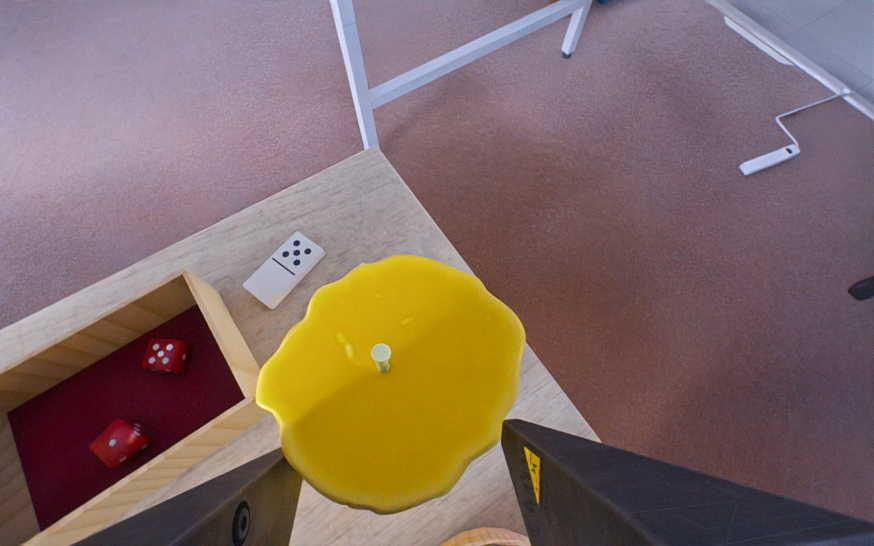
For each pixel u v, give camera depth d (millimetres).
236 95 1316
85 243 1092
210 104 1298
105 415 218
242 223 272
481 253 1102
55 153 1210
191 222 1124
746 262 1104
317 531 202
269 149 1230
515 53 1418
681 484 62
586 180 1204
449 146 1249
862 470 901
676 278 1082
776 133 1291
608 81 1371
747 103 1341
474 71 1379
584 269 1088
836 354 1005
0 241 1090
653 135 1279
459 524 204
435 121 1287
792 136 1287
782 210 1174
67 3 1483
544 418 225
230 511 77
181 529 64
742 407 951
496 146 1251
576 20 1286
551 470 83
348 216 275
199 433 186
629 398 954
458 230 1129
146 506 205
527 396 230
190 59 1378
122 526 68
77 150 1216
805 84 1382
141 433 209
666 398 956
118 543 61
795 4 1554
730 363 992
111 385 225
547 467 85
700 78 1384
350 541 201
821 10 1542
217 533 71
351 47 880
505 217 1149
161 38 1417
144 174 1187
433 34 1449
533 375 235
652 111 1321
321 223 273
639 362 989
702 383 972
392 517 205
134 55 1381
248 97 1313
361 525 203
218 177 1186
